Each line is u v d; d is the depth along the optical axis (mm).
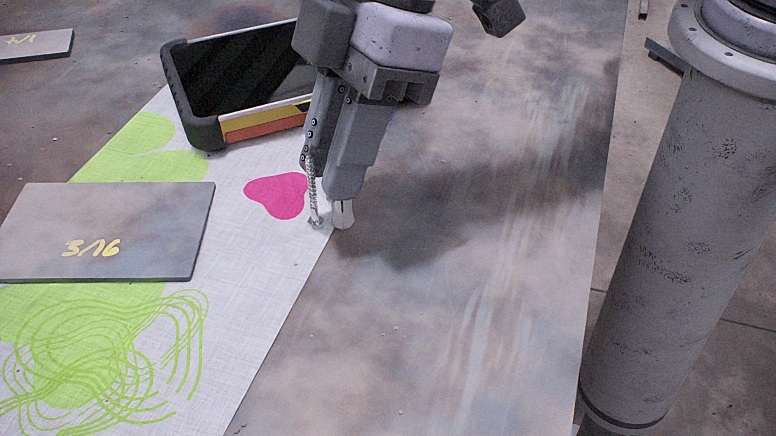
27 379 404
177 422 383
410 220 504
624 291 702
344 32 388
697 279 628
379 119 425
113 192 518
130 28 720
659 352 711
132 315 438
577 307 443
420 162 553
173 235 484
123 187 523
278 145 569
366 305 445
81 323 434
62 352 417
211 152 562
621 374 762
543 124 591
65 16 740
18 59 666
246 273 464
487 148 567
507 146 568
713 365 1435
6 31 716
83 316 438
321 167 470
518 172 544
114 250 473
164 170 545
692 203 579
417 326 432
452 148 567
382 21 368
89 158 559
